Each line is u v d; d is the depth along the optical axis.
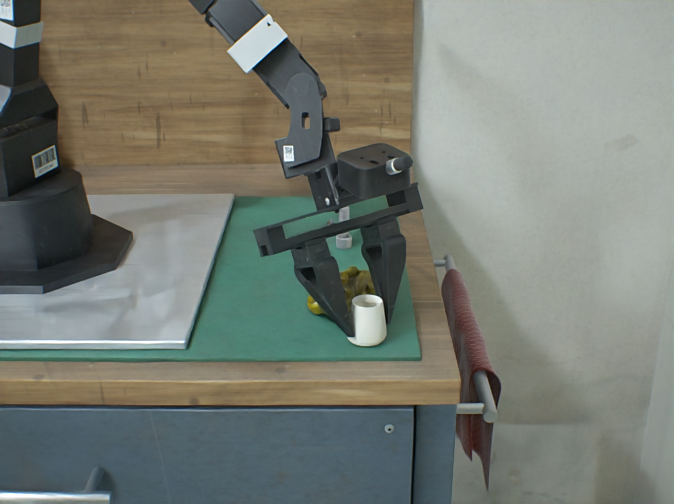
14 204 0.887
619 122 1.313
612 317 1.438
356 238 1.035
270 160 1.317
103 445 0.781
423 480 0.813
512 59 1.278
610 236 1.384
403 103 1.284
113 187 1.224
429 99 1.301
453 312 1.088
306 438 0.778
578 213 1.369
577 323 1.442
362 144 1.308
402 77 1.270
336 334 0.820
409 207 0.803
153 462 0.788
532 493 1.573
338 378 0.756
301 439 0.778
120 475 0.793
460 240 1.386
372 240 0.805
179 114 1.290
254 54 0.736
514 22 1.258
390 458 0.786
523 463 1.548
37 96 0.907
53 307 0.852
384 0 1.228
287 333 0.822
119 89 1.276
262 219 1.094
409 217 1.109
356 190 0.695
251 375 0.761
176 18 1.237
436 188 1.354
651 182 1.349
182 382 0.755
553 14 1.253
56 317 0.833
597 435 1.526
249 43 0.735
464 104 1.304
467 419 0.992
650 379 1.483
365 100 1.283
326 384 0.755
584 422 1.516
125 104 1.284
